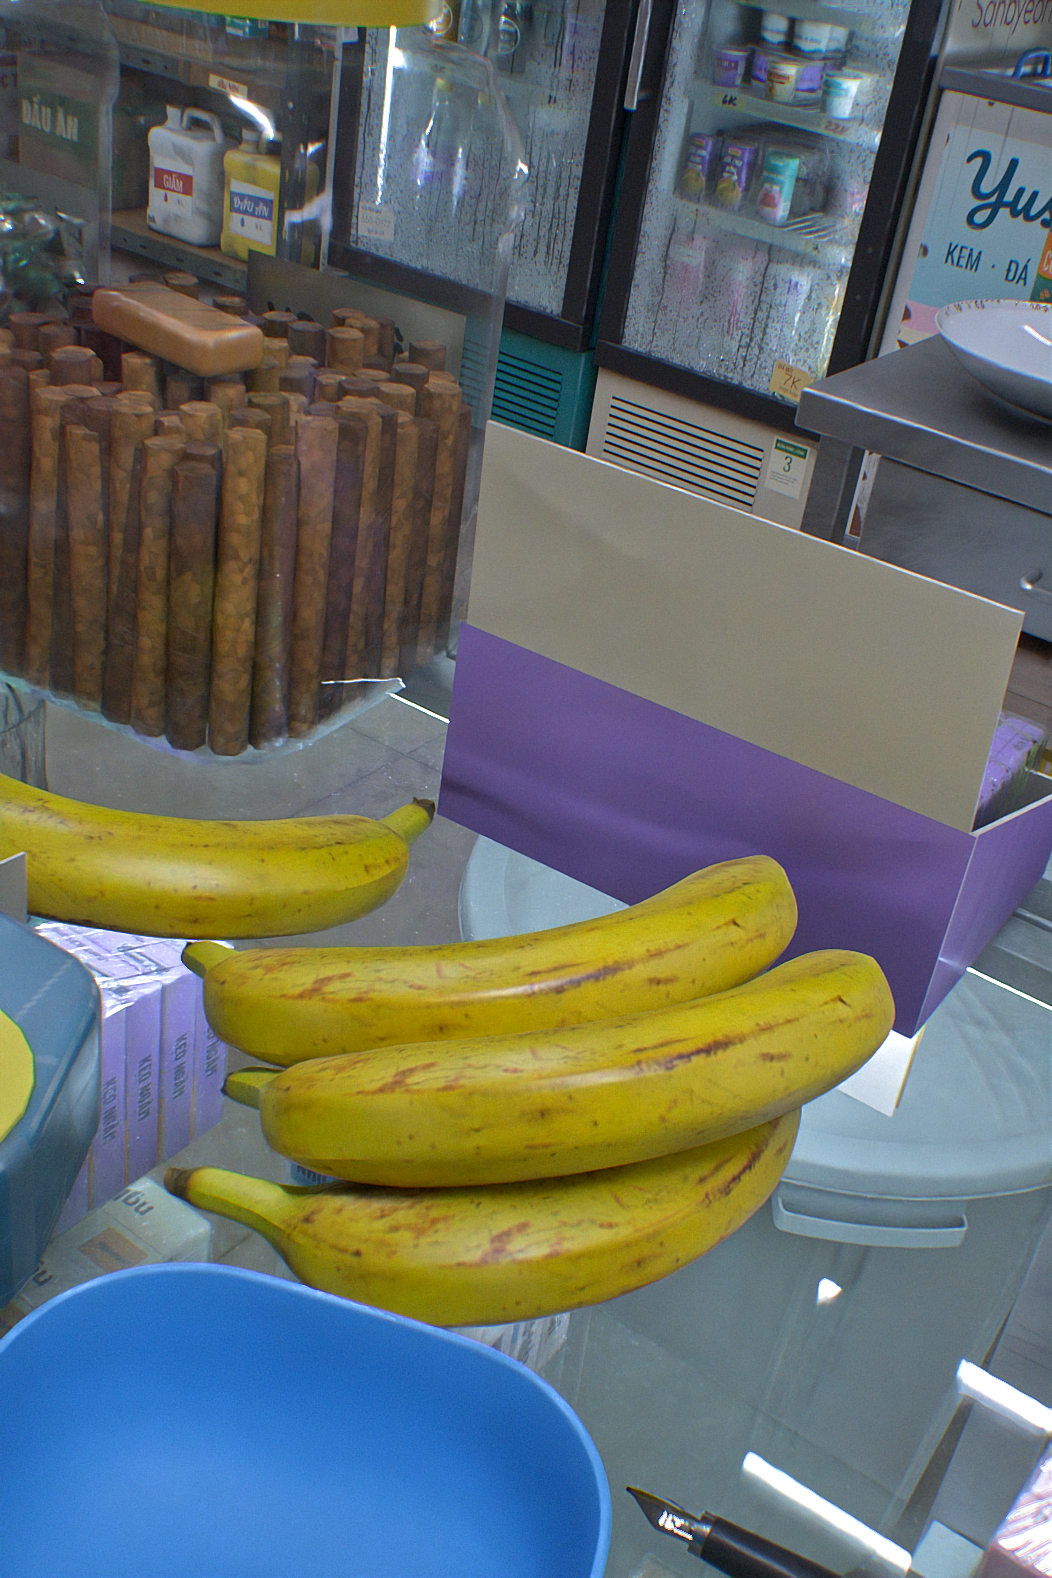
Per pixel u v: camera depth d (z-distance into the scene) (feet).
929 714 1.315
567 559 1.438
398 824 1.553
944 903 1.382
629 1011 1.193
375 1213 1.091
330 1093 1.088
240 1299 0.940
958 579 4.762
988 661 1.266
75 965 1.170
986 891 1.475
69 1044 1.105
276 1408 0.966
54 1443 0.930
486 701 1.558
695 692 1.429
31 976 1.153
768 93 9.456
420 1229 1.077
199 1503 0.956
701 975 1.226
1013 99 8.438
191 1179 1.156
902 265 9.082
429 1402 0.939
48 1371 0.912
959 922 1.425
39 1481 0.921
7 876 1.316
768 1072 1.096
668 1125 1.065
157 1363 0.957
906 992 1.434
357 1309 0.926
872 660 1.320
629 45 9.402
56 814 1.373
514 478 1.429
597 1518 0.843
